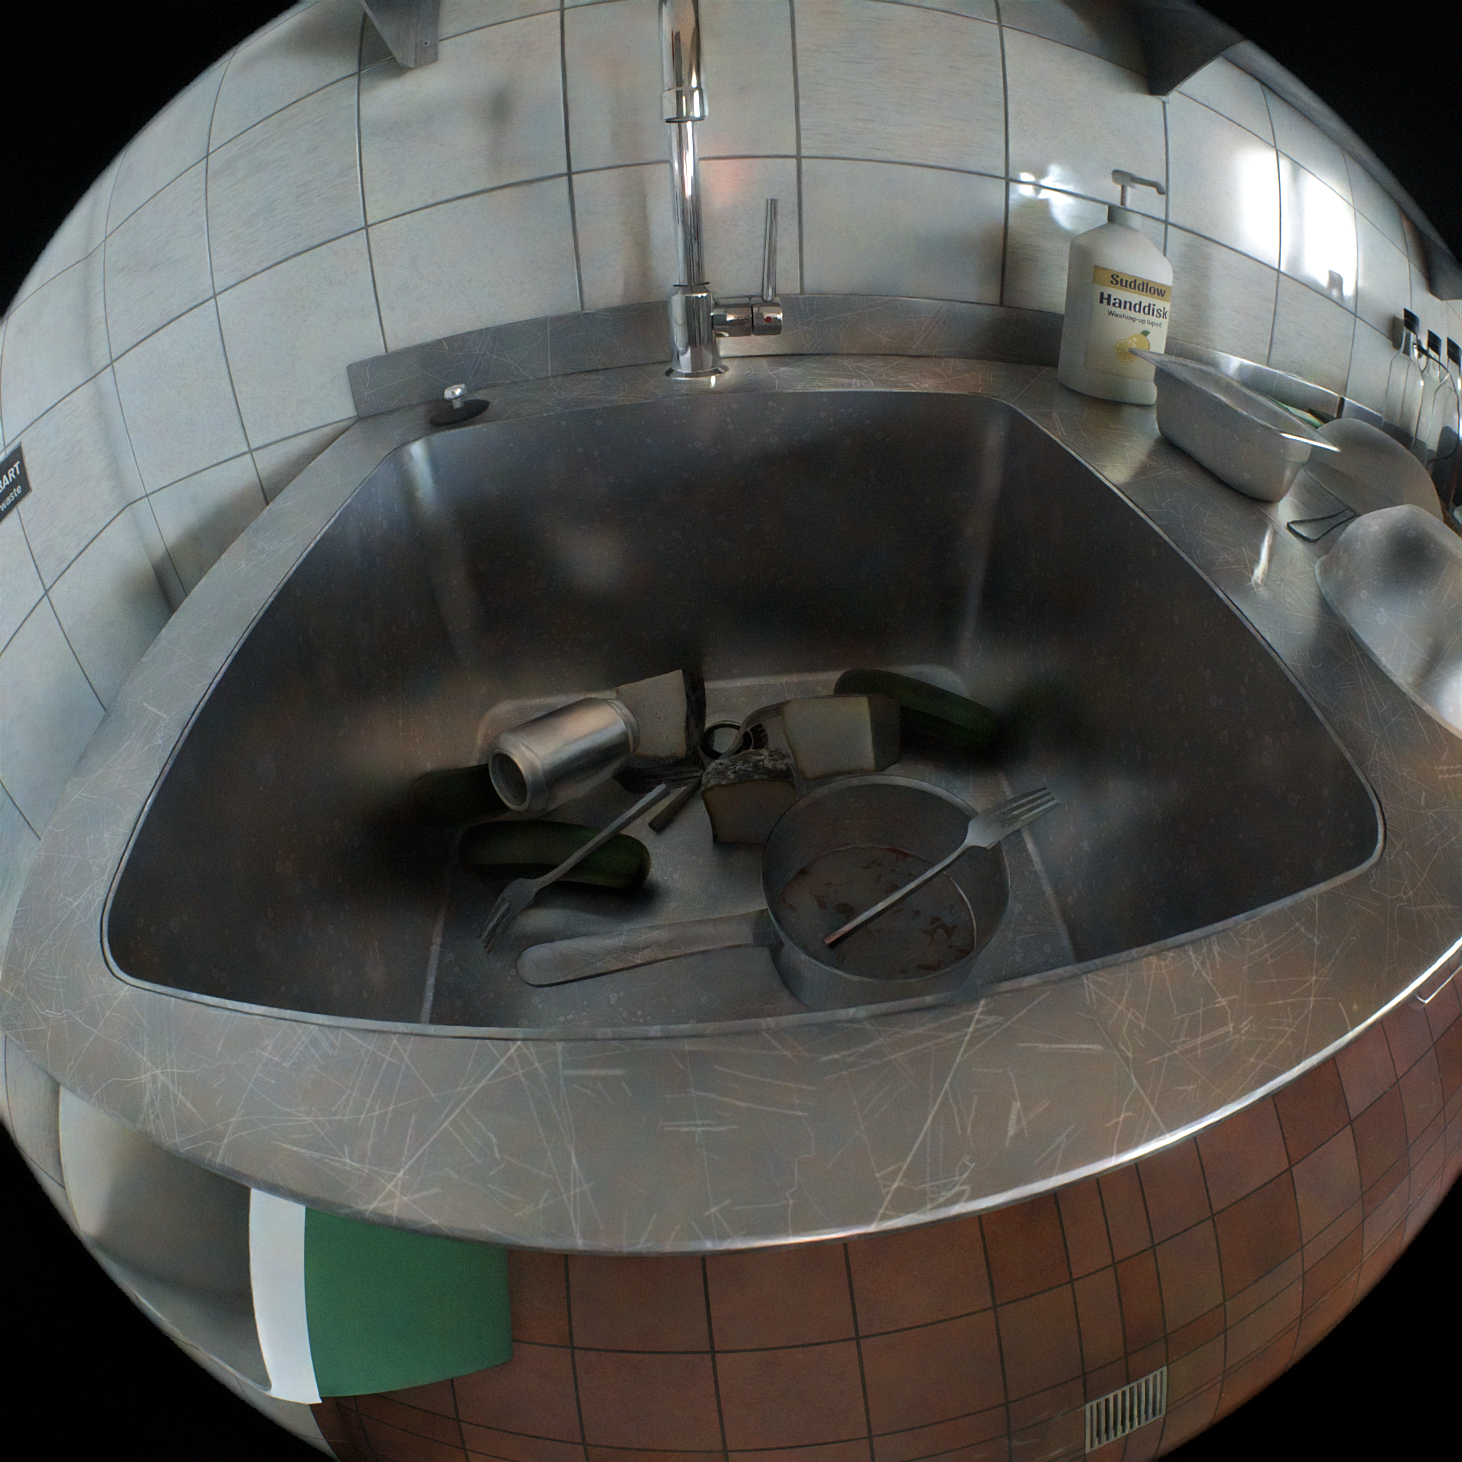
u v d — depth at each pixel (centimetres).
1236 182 38.8
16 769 34.8
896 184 45.6
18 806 34.6
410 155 37.9
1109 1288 60.2
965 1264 68.9
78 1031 11.3
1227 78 26.2
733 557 56.8
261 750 28.1
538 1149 12.0
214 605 29.9
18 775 35.1
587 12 30.0
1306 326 50.5
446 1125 12.2
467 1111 12.5
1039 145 41.3
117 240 28.5
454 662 57.0
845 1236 10.6
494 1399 50.3
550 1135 12.2
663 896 48.8
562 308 52.2
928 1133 12.1
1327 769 20.0
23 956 12.5
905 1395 52.9
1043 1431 41.0
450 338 51.0
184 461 53.2
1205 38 16.8
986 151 42.5
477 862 46.7
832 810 47.2
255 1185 10.1
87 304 32.4
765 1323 64.6
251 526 37.8
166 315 40.2
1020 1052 13.2
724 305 46.4
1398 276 38.1
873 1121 12.4
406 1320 38.8
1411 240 29.8
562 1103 12.8
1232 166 37.3
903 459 51.7
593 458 49.6
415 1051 13.5
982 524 54.6
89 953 13.7
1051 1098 12.2
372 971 35.8
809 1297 67.6
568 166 42.5
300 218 39.0
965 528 55.9
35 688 38.9
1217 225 43.9
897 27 32.7
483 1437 43.0
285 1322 21.8
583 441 48.5
